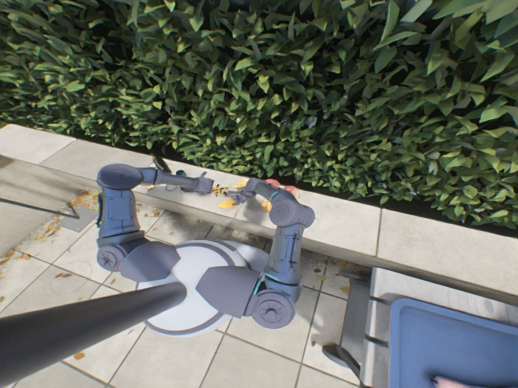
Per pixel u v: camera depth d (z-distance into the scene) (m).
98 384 0.828
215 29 0.447
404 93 0.480
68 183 1.340
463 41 0.331
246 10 0.489
